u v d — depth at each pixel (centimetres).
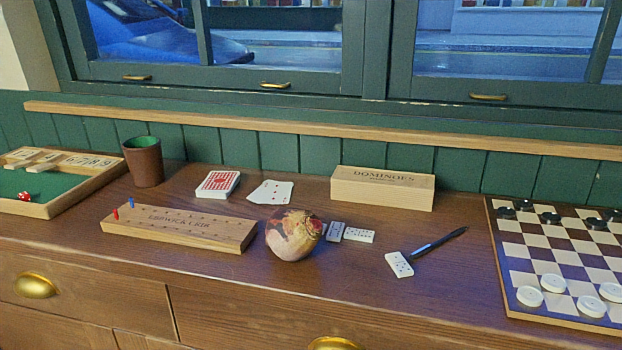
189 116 85.6
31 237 66.6
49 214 71.1
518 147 69.8
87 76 104.2
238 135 87.8
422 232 66.3
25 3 95.2
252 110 83.4
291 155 86.5
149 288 65.3
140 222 66.8
